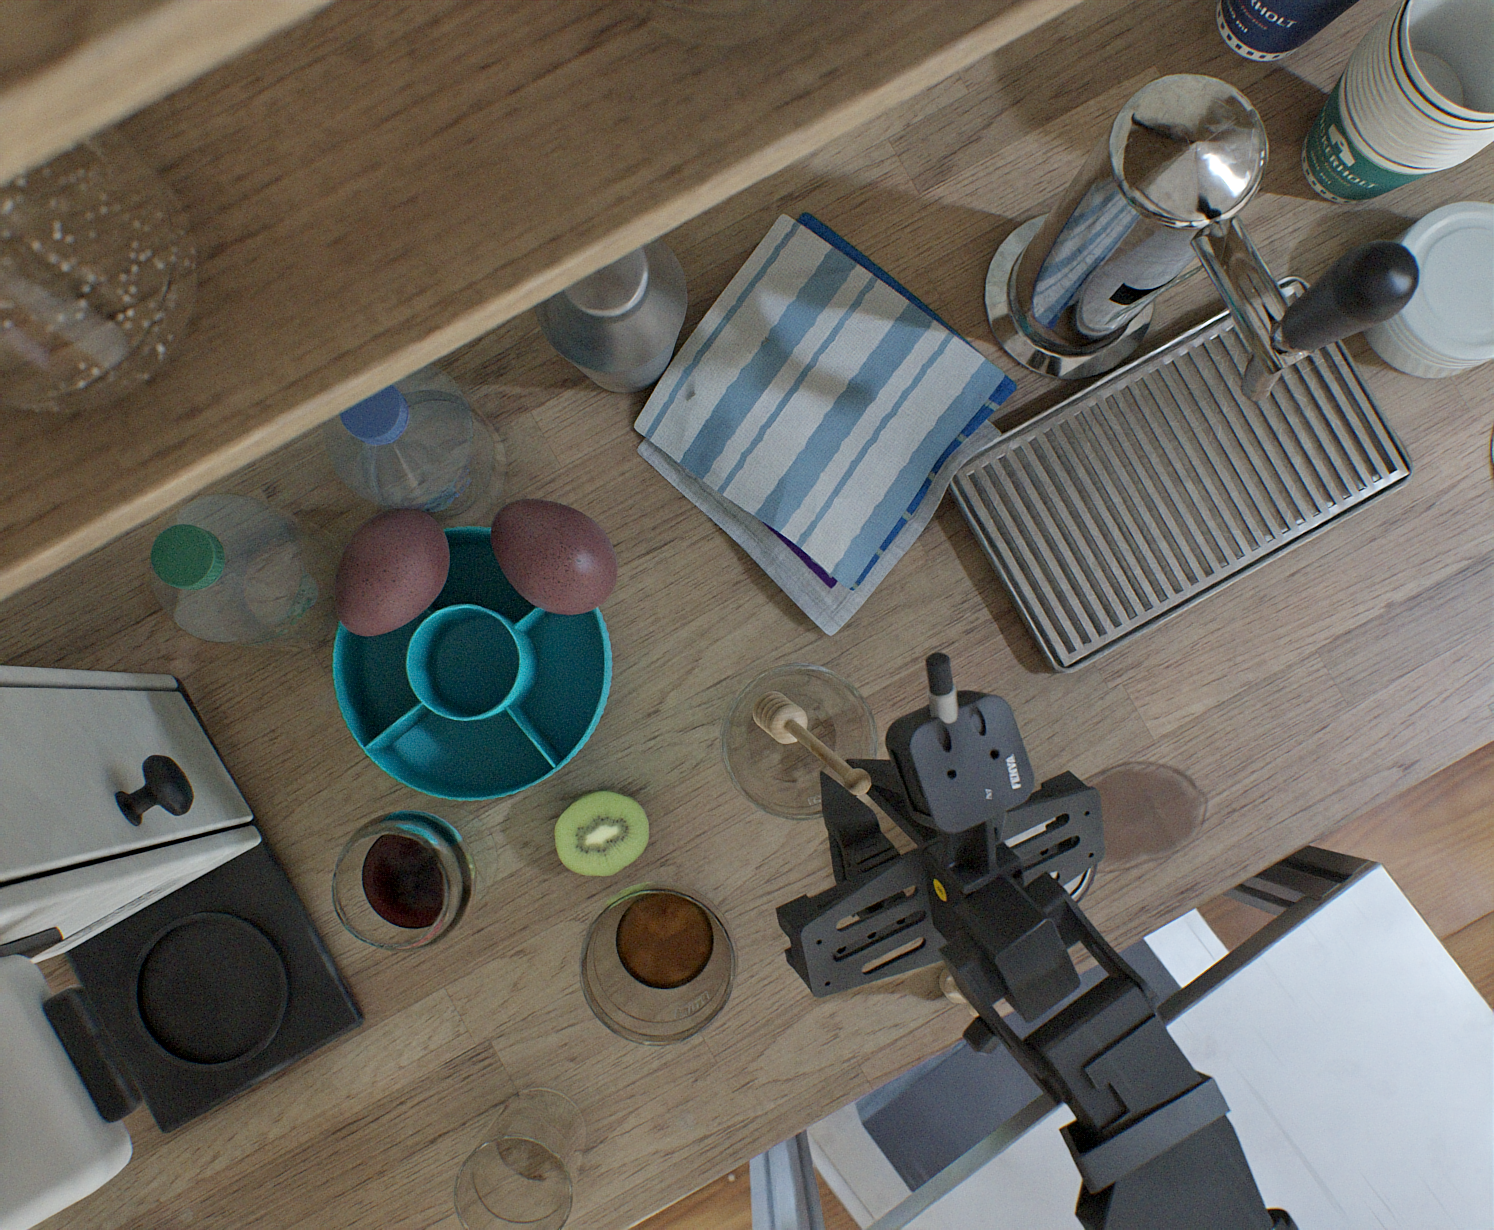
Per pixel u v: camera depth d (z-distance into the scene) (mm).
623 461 1236
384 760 1147
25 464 593
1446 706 1230
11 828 821
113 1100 814
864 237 1242
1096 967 1889
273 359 595
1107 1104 739
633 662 1231
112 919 1135
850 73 598
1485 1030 1185
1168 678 1231
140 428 594
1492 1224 1181
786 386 1221
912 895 827
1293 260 1241
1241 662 1231
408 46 598
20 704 919
